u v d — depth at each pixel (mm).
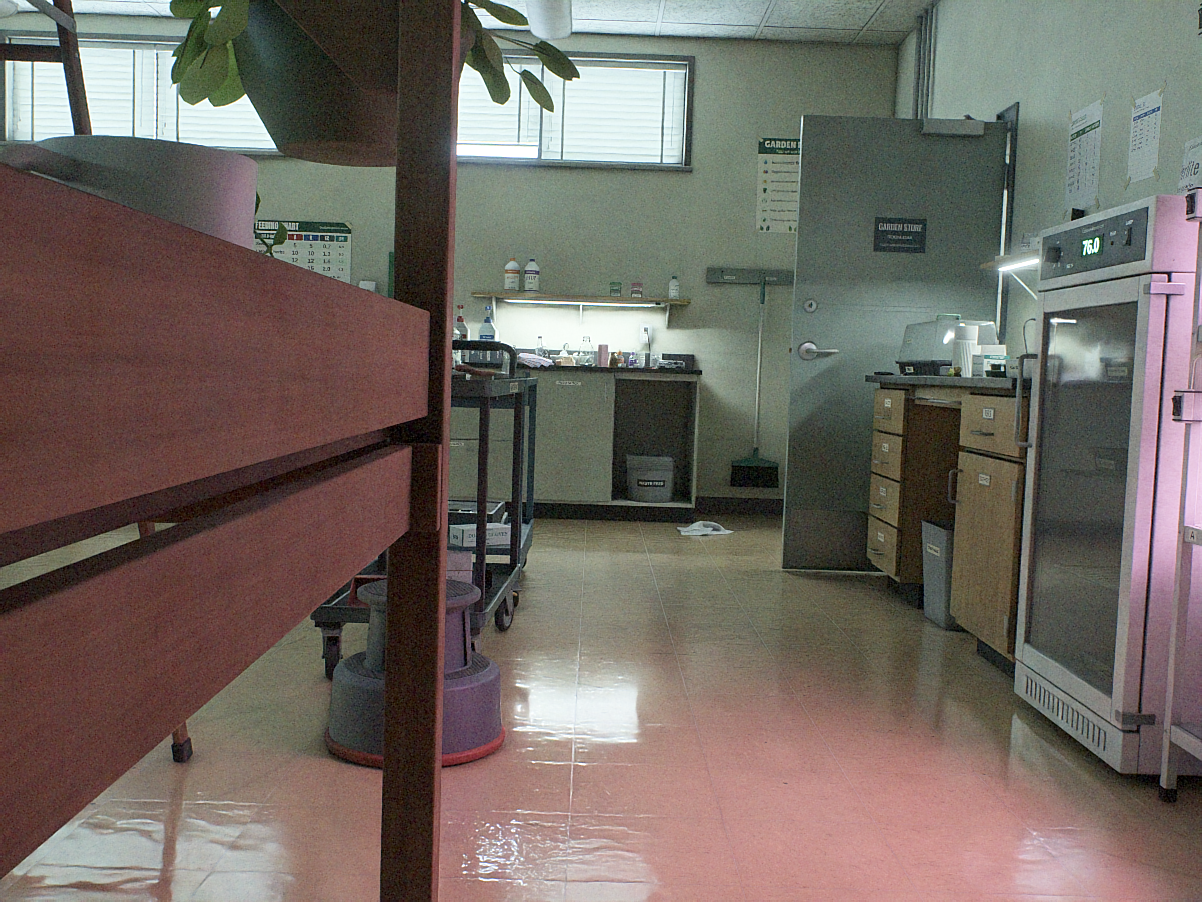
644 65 7297
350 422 645
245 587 488
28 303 275
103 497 321
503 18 1220
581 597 4543
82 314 304
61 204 290
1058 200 4636
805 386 5250
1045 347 3133
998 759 2761
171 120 7318
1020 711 3173
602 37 7249
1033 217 4897
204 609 437
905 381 4329
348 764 2571
